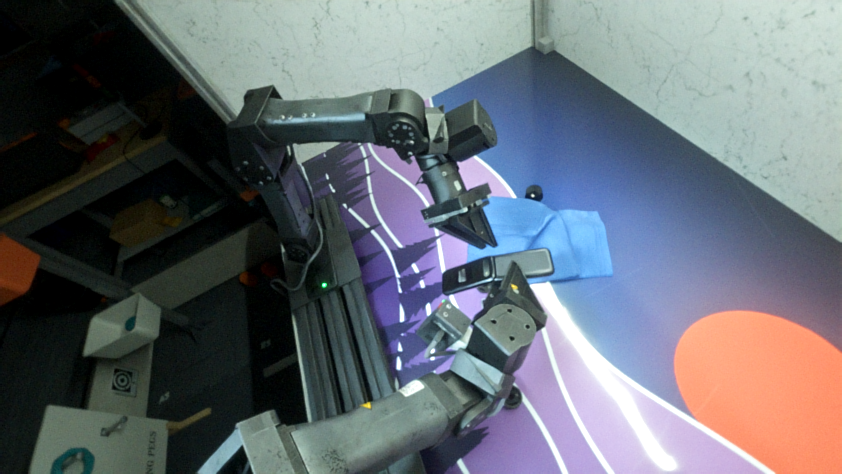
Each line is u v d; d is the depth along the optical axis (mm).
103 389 1706
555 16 1084
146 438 1573
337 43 988
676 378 593
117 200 3143
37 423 2022
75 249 2901
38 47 2942
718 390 569
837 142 570
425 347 742
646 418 575
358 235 966
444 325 451
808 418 522
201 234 2544
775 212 693
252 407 1695
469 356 426
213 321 2048
